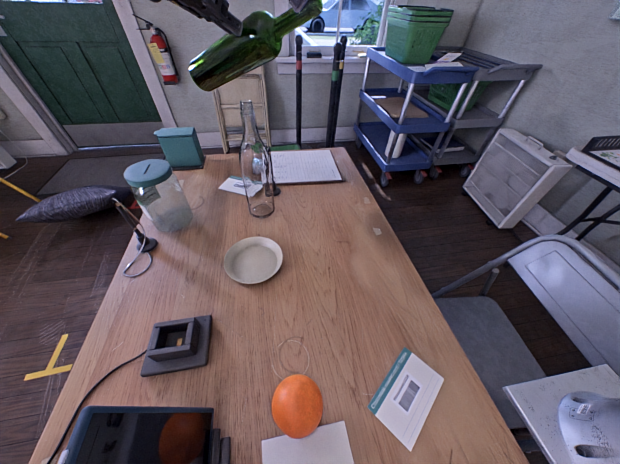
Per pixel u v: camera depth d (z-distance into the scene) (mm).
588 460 315
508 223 1670
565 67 1479
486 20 1946
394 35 1740
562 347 1167
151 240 580
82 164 2156
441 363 419
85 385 381
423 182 2136
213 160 872
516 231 1731
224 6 356
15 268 1383
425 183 2126
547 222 1650
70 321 1181
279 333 447
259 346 430
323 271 547
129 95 2108
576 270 603
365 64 2143
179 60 1910
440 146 2115
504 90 1862
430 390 389
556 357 1134
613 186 974
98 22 1746
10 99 1905
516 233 1716
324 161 880
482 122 1800
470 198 1991
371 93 2229
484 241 1651
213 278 525
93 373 392
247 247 586
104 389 378
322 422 358
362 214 689
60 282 1329
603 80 1322
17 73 1846
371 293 511
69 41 1793
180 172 811
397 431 352
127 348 420
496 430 357
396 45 1733
